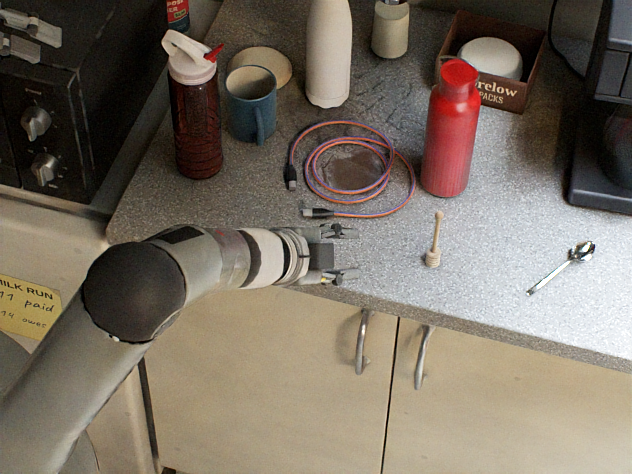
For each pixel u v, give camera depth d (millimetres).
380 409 2168
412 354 2024
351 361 2086
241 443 2388
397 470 2300
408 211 1971
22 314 2211
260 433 2341
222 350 2171
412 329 1975
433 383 2066
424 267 1905
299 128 2075
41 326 2223
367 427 2222
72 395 1271
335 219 1959
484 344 1951
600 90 1793
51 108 1871
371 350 2047
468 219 1964
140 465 2511
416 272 1899
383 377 2094
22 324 2236
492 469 2207
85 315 1223
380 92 2130
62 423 1298
